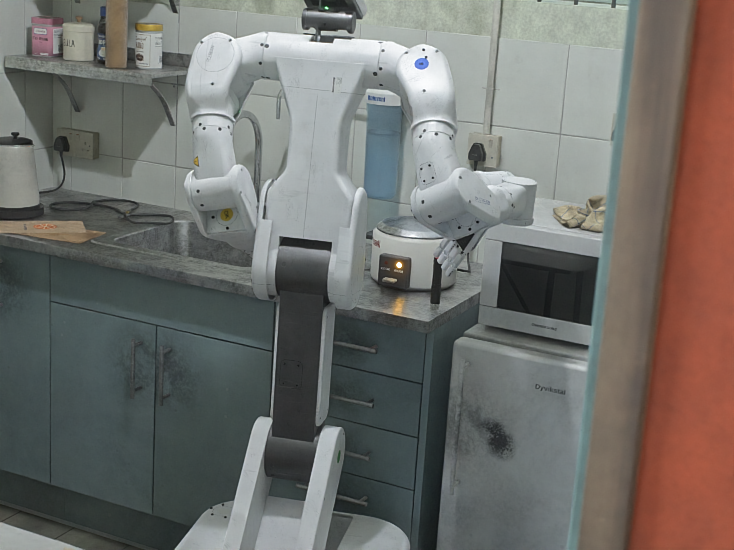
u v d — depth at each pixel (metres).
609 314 0.878
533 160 3.445
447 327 3.128
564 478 2.973
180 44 3.872
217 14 3.793
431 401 3.116
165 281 3.382
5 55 3.905
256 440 2.849
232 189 2.679
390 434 3.168
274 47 2.714
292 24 3.687
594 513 0.913
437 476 3.243
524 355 2.959
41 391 3.660
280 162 3.800
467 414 3.052
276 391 2.825
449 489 3.067
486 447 3.048
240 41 2.733
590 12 3.299
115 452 3.582
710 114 0.832
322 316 2.775
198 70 2.703
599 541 0.916
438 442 3.208
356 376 3.177
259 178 3.758
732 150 0.830
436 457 3.213
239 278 3.270
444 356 3.143
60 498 3.801
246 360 3.317
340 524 3.143
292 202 2.744
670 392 0.882
